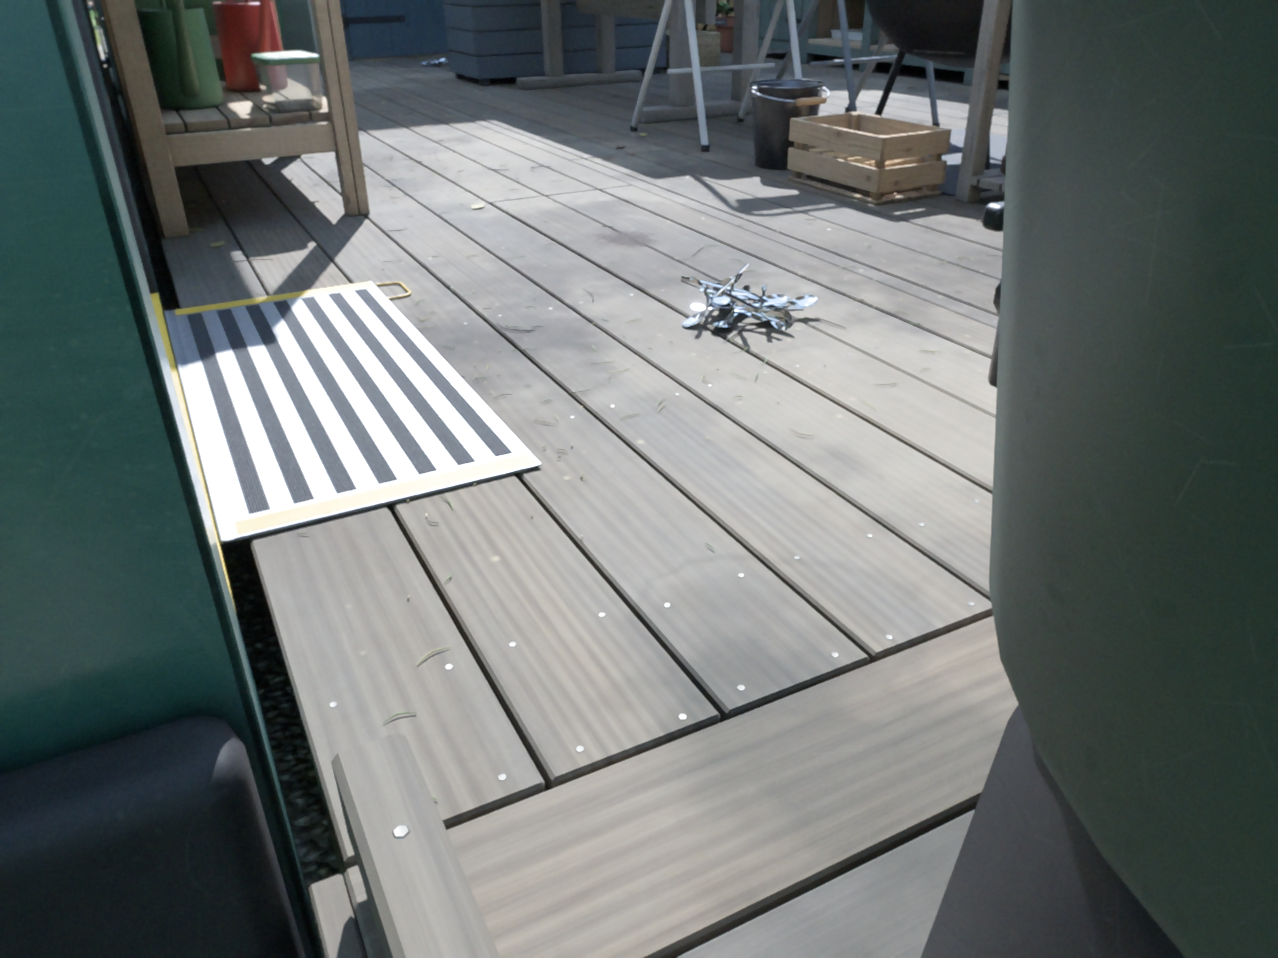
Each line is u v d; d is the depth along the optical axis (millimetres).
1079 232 184
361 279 1725
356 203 2143
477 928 456
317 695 745
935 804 642
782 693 744
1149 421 170
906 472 1055
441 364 1341
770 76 4553
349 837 576
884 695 737
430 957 443
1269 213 135
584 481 1046
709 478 1047
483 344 1424
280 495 1015
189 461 528
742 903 577
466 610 841
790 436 1138
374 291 1643
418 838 503
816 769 671
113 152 1543
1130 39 157
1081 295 187
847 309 1543
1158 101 152
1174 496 167
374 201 2284
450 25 4502
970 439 1124
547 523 968
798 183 2401
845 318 1505
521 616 832
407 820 514
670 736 704
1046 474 217
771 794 652
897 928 560
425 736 704
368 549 930
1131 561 184
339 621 829
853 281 1675
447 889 475
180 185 2480
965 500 999
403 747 562
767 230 1995
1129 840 207
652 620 825
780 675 760
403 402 1227
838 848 611
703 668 768
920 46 2423
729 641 798
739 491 1021
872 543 927
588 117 3454
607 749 690
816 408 1207
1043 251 206
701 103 2778
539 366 1351
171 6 1894
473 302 1598
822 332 1458
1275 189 133
